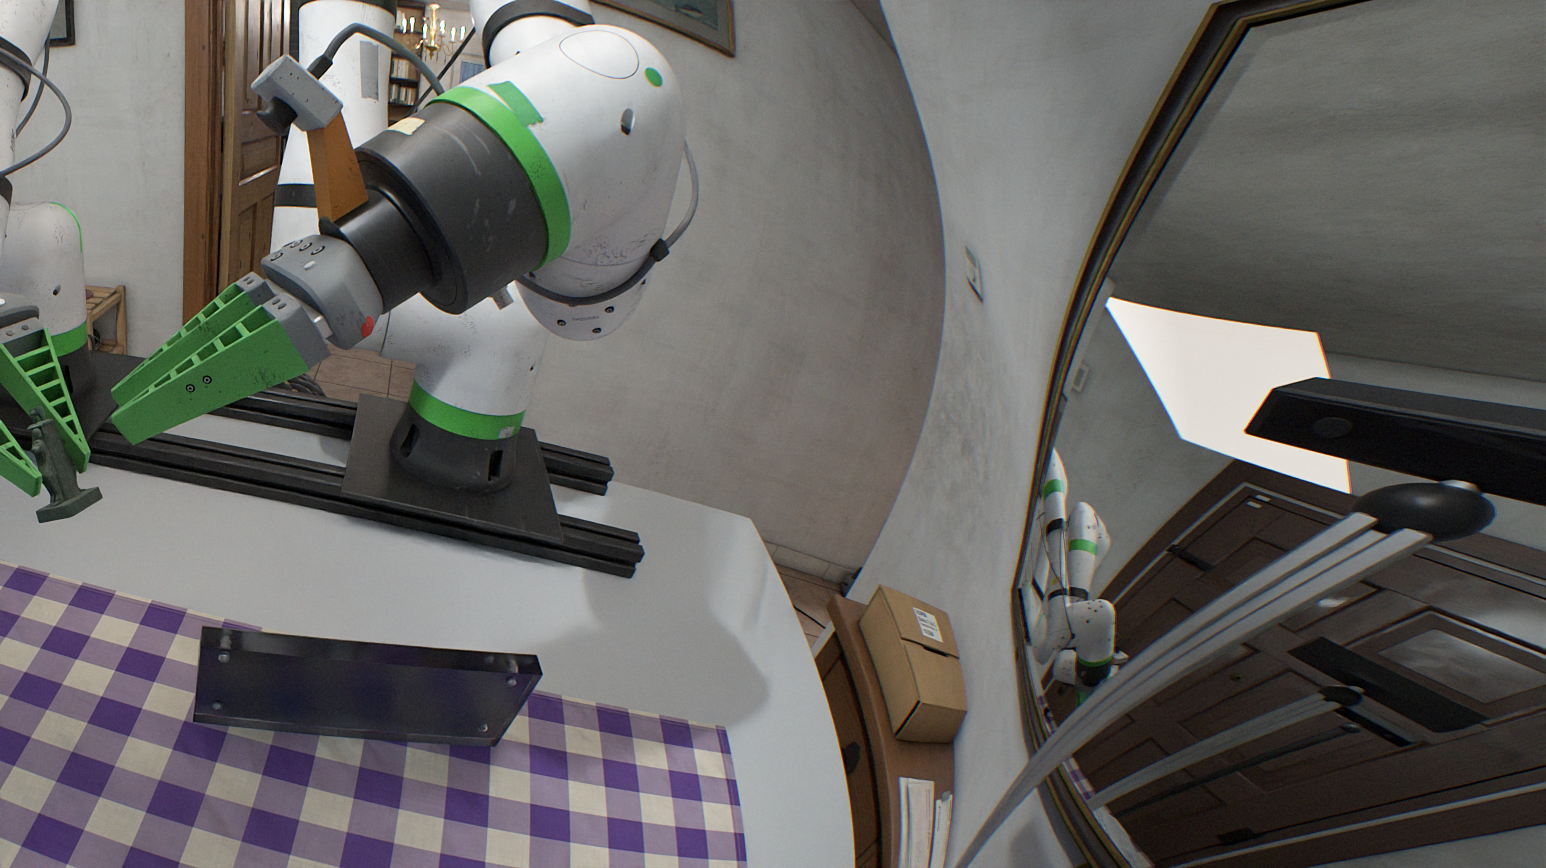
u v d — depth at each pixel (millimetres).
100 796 457
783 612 547
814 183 1034
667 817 390
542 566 639
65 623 597
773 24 773
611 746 453
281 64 240
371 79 529
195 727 504
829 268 1153
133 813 445
